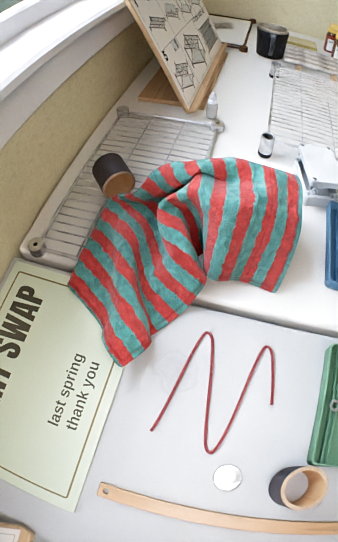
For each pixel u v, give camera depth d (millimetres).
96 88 627
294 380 403
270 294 468
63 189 575
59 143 563
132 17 627
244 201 404
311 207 554
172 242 443
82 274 463
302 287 474
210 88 735
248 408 386
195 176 434
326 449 348
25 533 270
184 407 389
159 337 437
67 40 399
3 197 451
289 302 461
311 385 398
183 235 445
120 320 408
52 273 482
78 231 526
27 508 309
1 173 431
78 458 348
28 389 391
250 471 343
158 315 448
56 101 508
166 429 374
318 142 596
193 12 714
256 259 446
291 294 468
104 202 547
